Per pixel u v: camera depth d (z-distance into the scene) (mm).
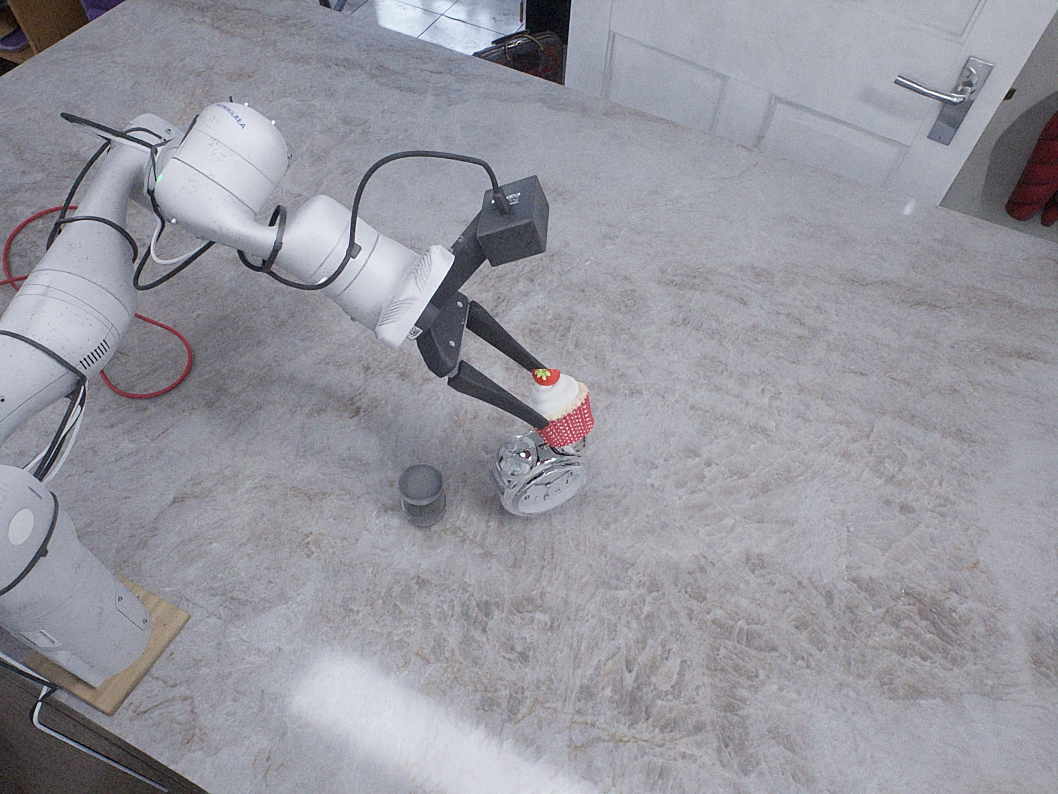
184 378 1076
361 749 813
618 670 870
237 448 1015
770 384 1113
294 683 848
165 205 577
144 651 851
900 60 1401
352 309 649
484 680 858
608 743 826
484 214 609
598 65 1768
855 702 861
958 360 1153
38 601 672
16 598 648
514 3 3388
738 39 1543
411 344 1128
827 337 1168
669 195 1342
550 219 1294
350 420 1048
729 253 1265
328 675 854
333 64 1524
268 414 1048
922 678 880
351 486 990
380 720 830
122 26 1566
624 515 982
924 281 1245
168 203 573
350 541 946
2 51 2389
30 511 632
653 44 1655
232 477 990
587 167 1376
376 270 632
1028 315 1211
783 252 1271
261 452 1013
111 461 997
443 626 890
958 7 1302
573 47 1773
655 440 1049
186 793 1576
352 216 604
